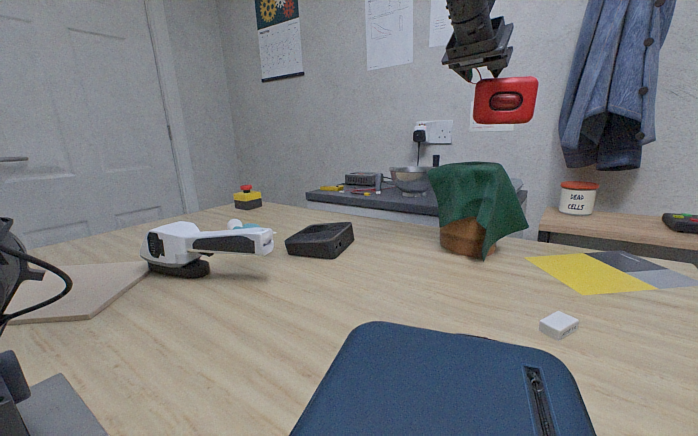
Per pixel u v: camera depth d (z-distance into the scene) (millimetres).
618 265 563
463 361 306
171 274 579
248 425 278
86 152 1368
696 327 388
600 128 857
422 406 258
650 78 735
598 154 900
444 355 315
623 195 940
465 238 621
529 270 557
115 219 1488
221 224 915
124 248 742
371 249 682
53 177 1292
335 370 301
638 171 907
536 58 980
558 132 994
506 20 1001
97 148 1398
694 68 799
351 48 1337
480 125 1118
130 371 348
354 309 454
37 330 430
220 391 316
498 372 291
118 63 1422
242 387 320
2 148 1170
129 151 1500
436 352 320
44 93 1243
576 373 323
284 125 1671
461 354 316
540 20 952
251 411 292
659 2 689
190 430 275
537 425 240
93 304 475
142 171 1554
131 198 1529
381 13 1226
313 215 980
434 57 1153
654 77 738
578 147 903
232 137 1931
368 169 1435
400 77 1245
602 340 371
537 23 958
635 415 275
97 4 1336
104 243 783
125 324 437
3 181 1179
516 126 1056
